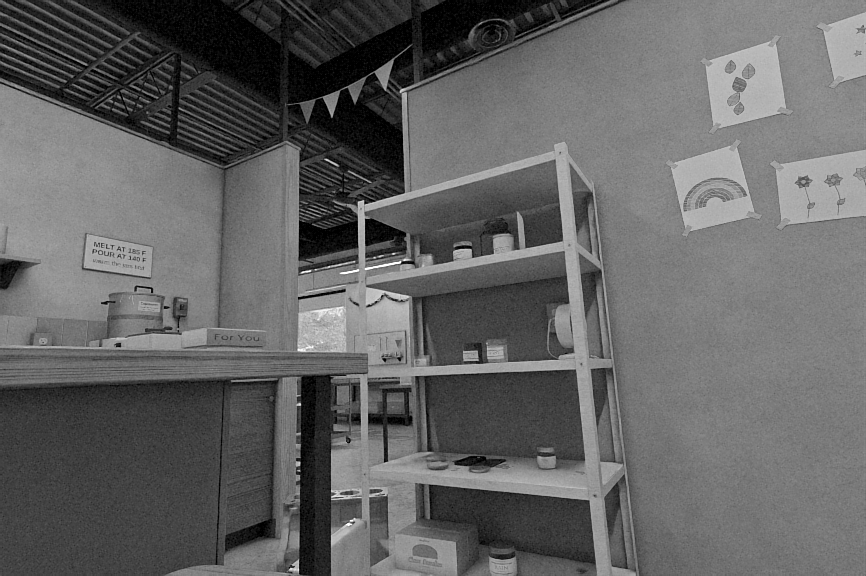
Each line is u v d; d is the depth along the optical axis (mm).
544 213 2039
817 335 1502
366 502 1777
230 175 3340
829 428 1457
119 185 2757
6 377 441
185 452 931
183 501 916
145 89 4939
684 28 1840
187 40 2909
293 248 2982
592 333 1864
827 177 1542
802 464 1479
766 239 1607
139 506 849
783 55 1655
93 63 3832
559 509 1840
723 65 1749
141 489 855
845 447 1433
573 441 1847
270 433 2724
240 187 3259
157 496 877
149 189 2904
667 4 1887
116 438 831
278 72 3381
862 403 1426
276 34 3526
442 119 2398
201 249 3149
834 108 1559
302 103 3099
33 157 2419
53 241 2443
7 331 2237
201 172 3226
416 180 2432
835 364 1470
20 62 4449
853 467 1418
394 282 1901
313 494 806
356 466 4616
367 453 1805
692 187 1746
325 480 827
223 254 3257
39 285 2368
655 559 1650
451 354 2185
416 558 1726
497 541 1681
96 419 809
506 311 2070
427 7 4024
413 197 1860
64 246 2481
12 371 445
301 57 4578
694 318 1686
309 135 5649
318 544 795
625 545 1681
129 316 2401
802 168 1580
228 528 2429
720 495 1577
